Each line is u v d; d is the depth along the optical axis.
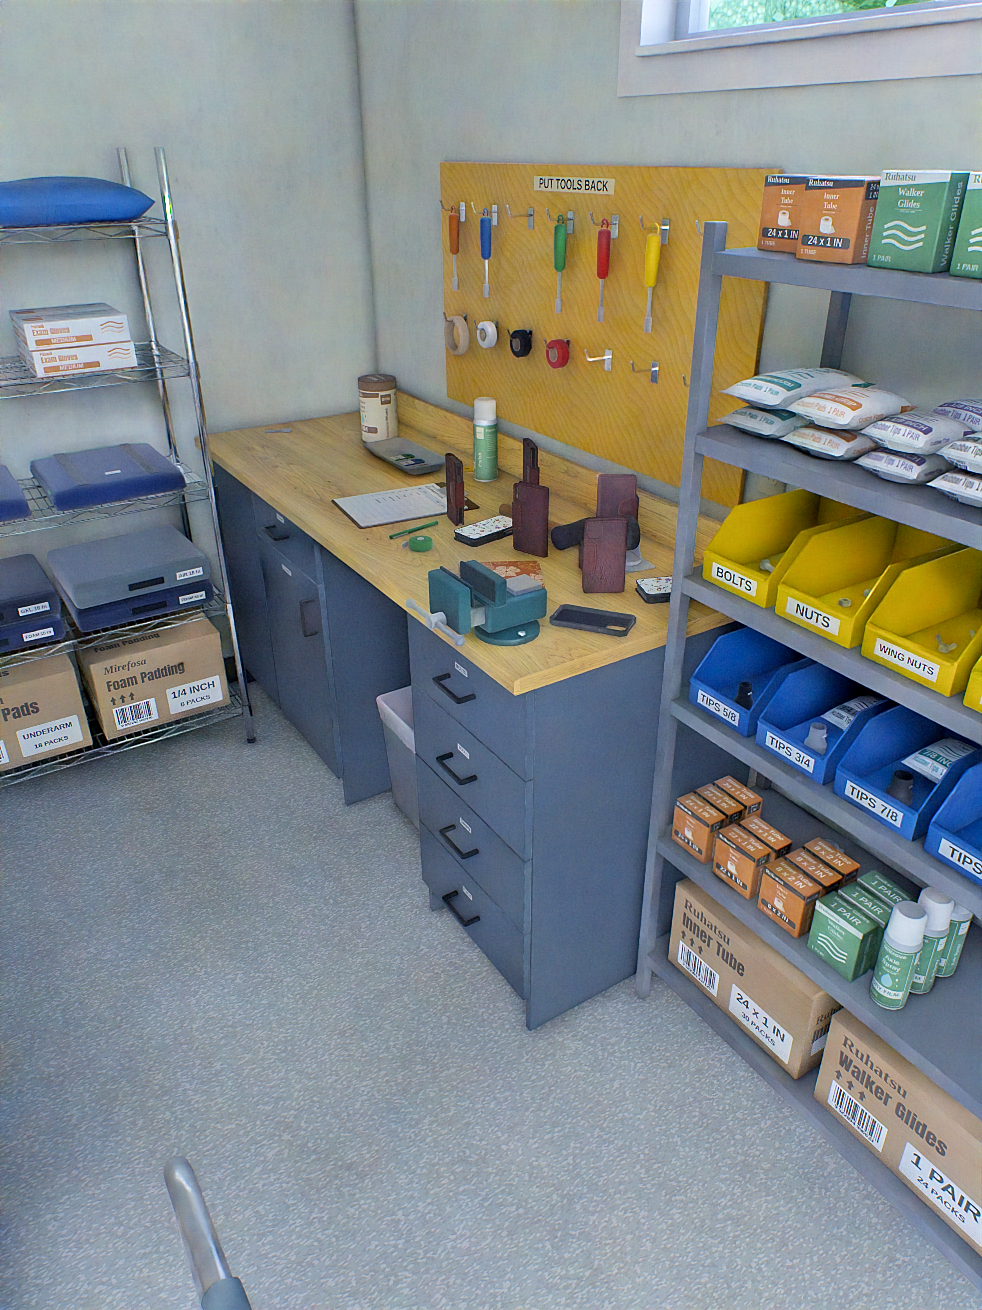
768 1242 1.652
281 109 2.732
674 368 1.989
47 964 2.226
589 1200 1.720
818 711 1.682
